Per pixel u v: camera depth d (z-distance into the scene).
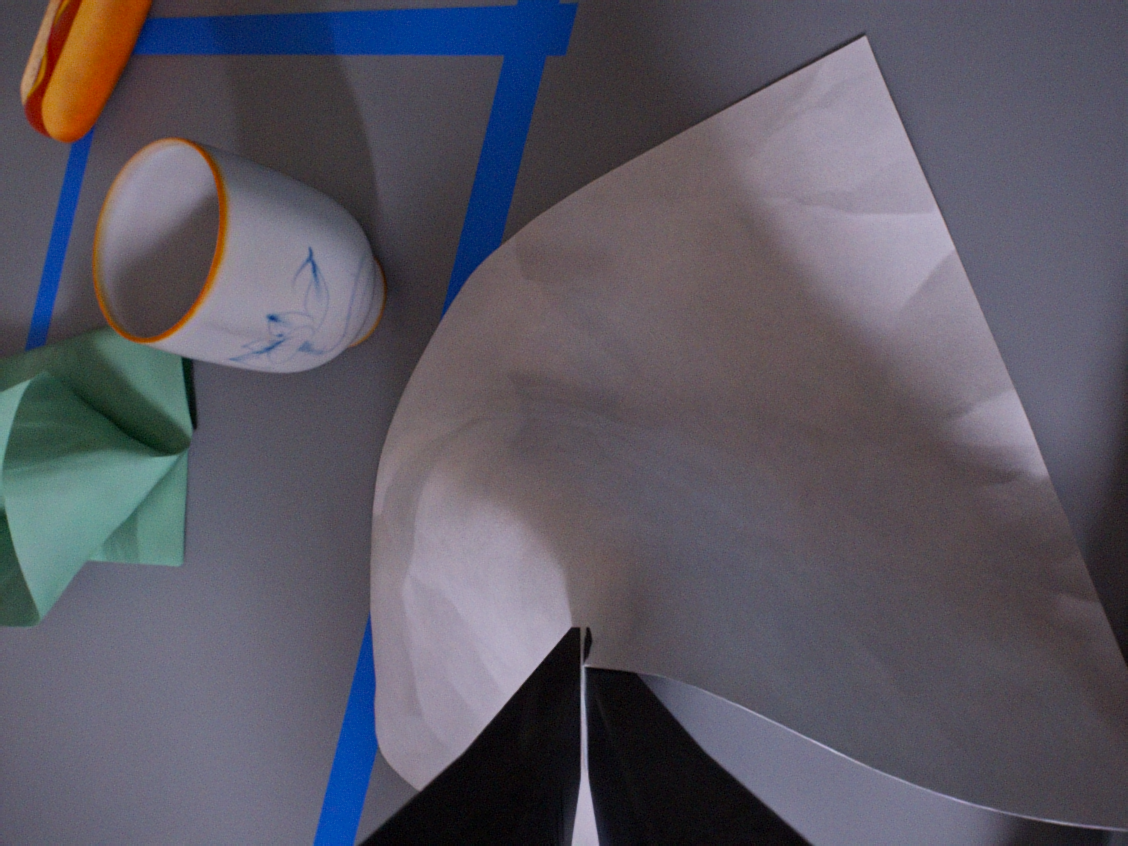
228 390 0.342
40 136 0.440
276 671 0.313
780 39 0.234
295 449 0.319
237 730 0.321
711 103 0.243
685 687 0.231
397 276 0.300
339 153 0.321
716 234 0.237
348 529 0.301
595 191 0.259
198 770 0.331
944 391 0.203
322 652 0.302
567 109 0.269
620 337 0.234
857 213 0.216
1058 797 0.140
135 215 0.262
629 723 0.090
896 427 0.205
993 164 0.203
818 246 0.222
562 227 0.263
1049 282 0.194
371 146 0.313
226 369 0.344
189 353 0.244
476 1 0.293
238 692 0.323
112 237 0.257
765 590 0.143
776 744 0.217
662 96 0.251
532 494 0.152
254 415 0.333
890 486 0.197
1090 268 0.190
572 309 0.240
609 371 0.227
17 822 0.393
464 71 0.293
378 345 0.302
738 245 0.233
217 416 0.345
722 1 0.244
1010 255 0.199
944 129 0.209
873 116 0.215
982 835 0.191
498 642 0.162
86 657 0.376
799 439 0.210
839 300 0.218
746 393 0.222
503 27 0.285
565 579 0.132
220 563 0.335
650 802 0.075
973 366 0.200
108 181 0.402
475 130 0.288
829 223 0.220
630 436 0.192
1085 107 0.194
